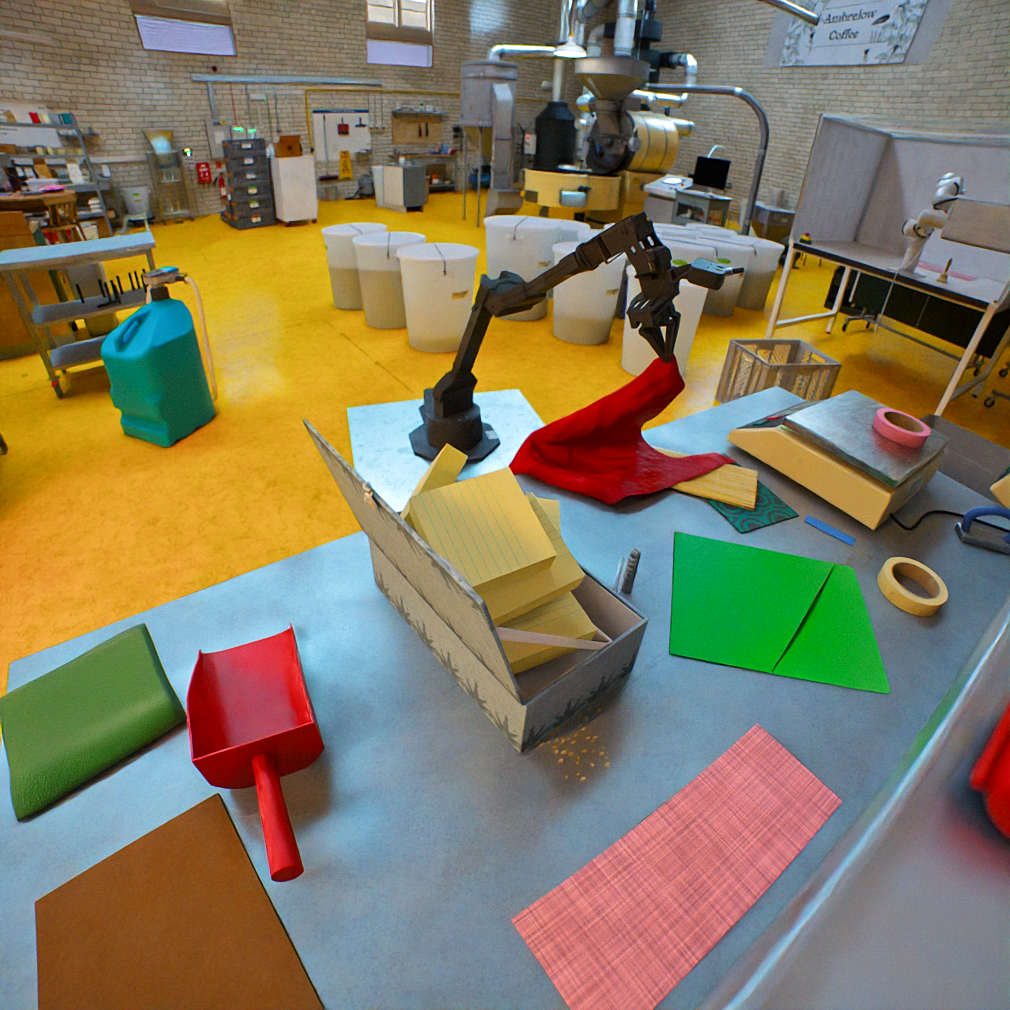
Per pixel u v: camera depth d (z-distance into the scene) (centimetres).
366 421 135.0
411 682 59.4
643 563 76.8
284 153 715.0
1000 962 8.1
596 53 875.9
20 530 202.9
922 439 86.1
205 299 470.1
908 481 83.6
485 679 52.9
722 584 73.5
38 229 353.1
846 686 60.5
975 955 8.2
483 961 37.9
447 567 36.8
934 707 58.0
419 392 316.2
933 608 69.0
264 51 858.0
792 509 88.9
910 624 68.8
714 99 1051.7
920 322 441.2
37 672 55.0
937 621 69.4
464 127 718.3
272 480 240.5
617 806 49.1
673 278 73.7
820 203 365.9
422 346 364.0
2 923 36.8
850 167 365.0
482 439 128.6
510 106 676.3
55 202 433.9
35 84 720.3
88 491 227.3
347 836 45.3
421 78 1041.5
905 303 448.1
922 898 8.9
